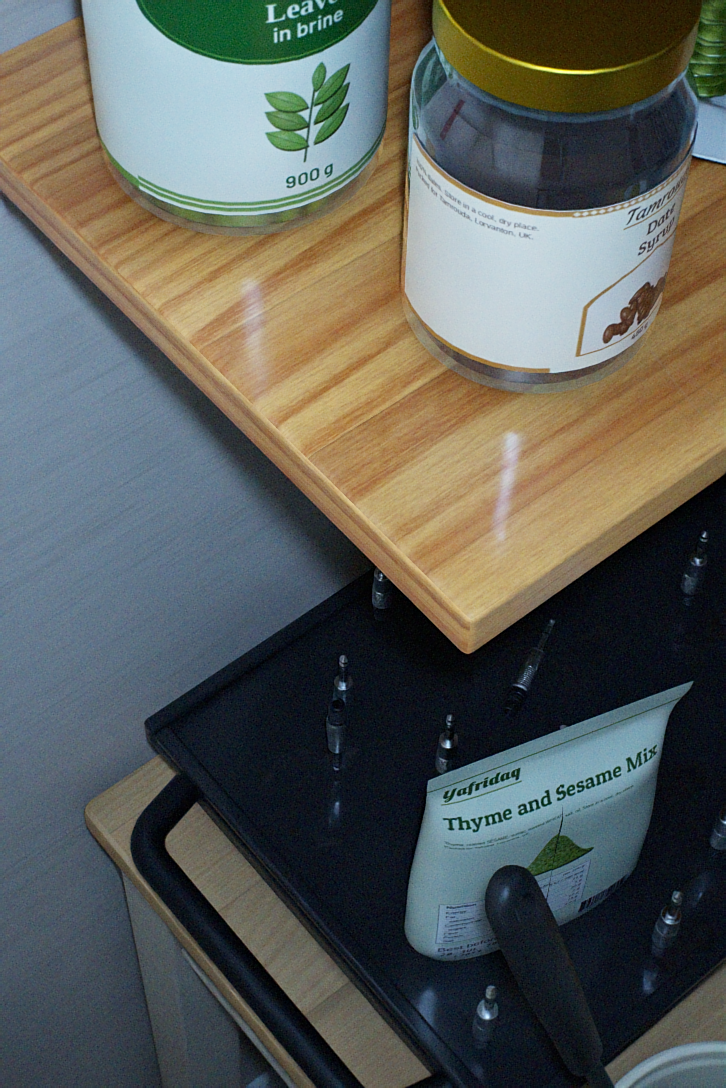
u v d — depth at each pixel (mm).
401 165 614
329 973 1002
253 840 967
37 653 945
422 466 542
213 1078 1338
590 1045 754
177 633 1025
